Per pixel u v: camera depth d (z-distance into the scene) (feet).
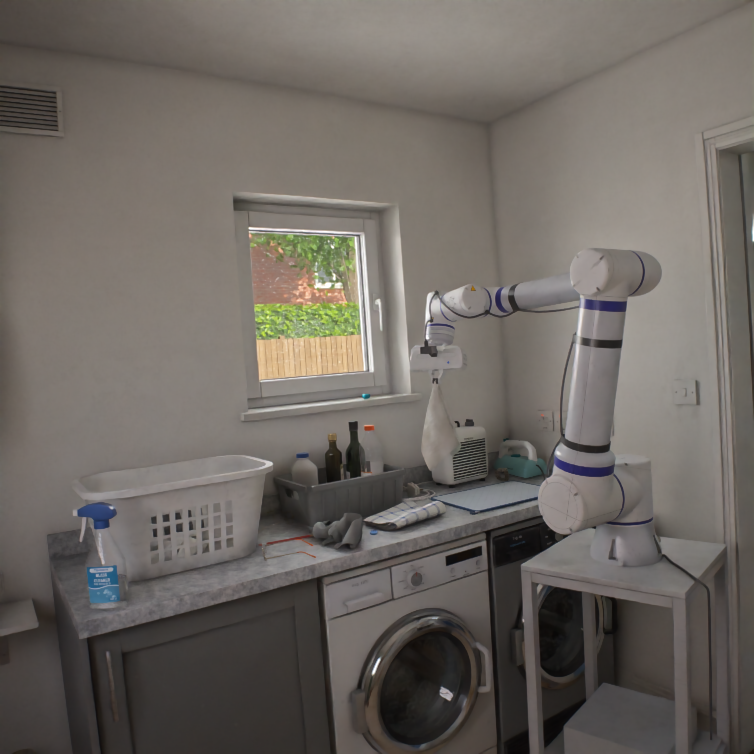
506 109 8.847
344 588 5.872
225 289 7.226
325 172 7.933
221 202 7.206
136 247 6.697
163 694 4.997
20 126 6.087
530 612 5.990
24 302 6.113
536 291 6.369
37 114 6.169
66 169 6.322
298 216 8.137
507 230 9.283
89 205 6.442
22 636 6.058
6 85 5.987
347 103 8.113
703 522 7.060
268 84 7.508
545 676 7.087
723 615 6.068
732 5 6.203
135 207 6.692
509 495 7.475
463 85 7.930
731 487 6.721
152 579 5.391
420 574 6.259
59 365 6.282
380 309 8.616
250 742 5.388
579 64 7.486
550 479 5.613
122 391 6.610
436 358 7.030
